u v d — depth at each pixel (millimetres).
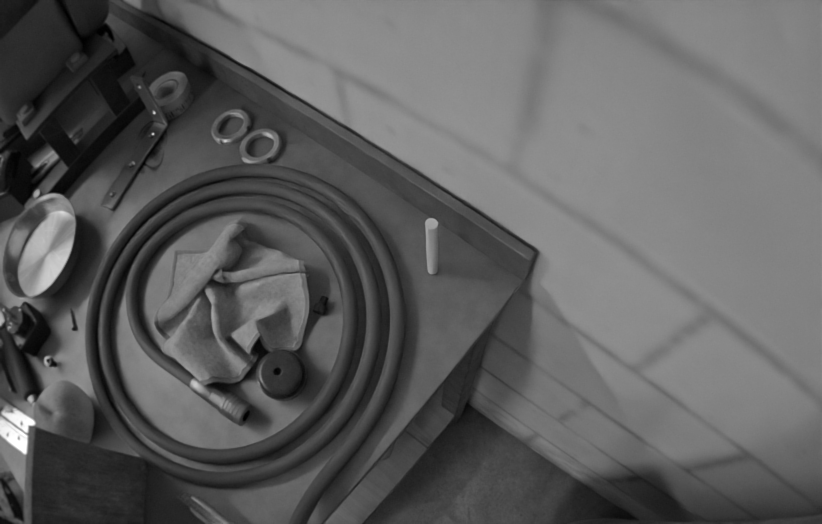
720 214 321
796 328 335
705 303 404
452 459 1320
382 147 579
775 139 242
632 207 383
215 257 531
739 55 221
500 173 470
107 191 618
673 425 631
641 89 291
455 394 978
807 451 434
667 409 607
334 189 593
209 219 597
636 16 251
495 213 532
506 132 418
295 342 534
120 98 619
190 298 533
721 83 244
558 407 894
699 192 321
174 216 600
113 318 547
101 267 557
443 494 1282
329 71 519
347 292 544
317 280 566
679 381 533
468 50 368
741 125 255
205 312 537
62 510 311
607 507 1253
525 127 397
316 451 484
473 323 547
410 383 523
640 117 310
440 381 523
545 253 527
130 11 711
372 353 520
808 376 359
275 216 597
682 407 574
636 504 1108
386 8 383
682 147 303
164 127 650
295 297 549
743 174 280
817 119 209
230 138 634
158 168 630
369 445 498
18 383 481
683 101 275
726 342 420
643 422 692
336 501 475
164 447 477
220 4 542
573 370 716
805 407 390
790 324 338
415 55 412
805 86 201
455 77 403
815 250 272
